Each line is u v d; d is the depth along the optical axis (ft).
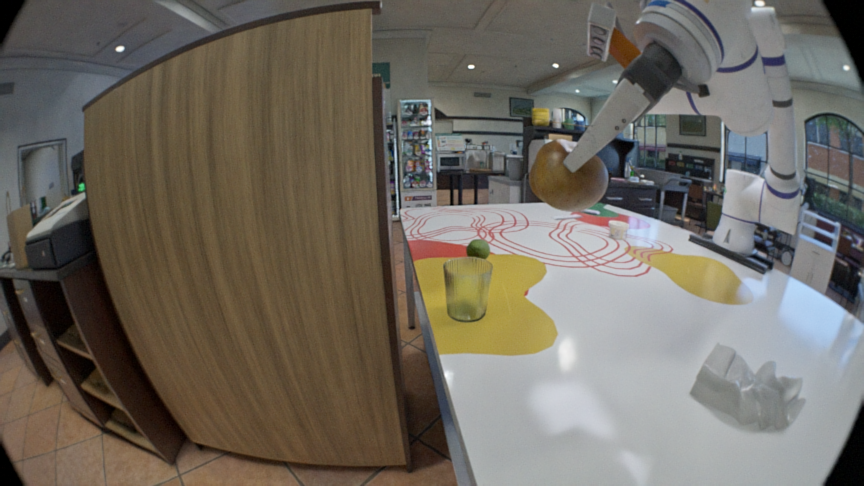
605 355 1.158
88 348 1.298
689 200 14.383
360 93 1.443
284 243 1.655
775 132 1.007
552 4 8.728
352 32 1.319
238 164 1.473
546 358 1.212
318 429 2.196
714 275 1.753
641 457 0.594
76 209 1.323
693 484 0.388
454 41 14.424
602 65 14.100
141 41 5.945
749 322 1.018
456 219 4.006
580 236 3.071
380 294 1.824
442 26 12.278
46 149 5.020
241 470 2.247
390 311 1.869
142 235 1.492
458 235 3.237
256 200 1.554
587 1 7.733
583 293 1.782
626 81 0.543
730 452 0.398
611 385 0.966
